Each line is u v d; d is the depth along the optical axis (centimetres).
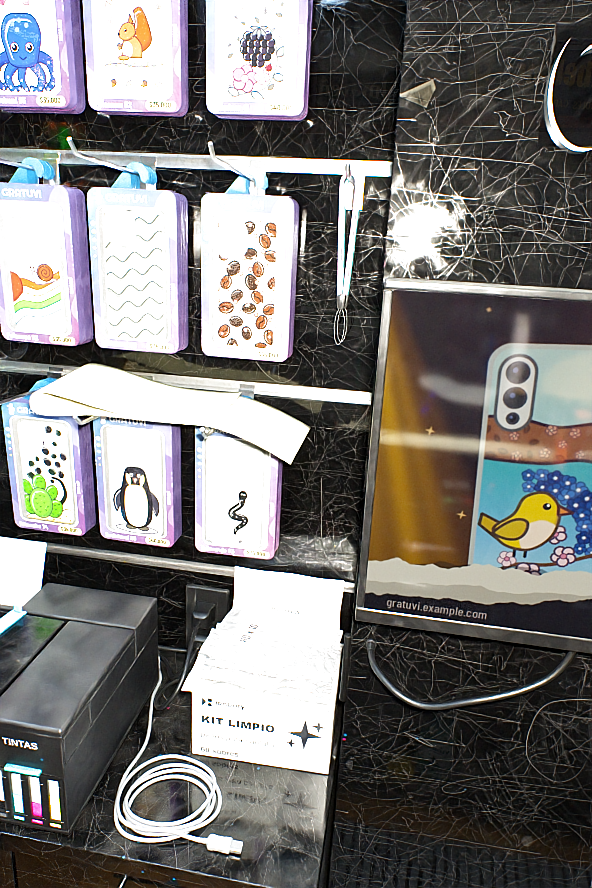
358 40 74.2
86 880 73.1
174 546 98.2
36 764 68.1
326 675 79.6
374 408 56.0
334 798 92.6
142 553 99.6
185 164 82.4
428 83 55.8
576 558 58.1
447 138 56.8
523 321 51.2
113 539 95.0
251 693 79.5
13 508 96.3
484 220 58.3
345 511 91.7
